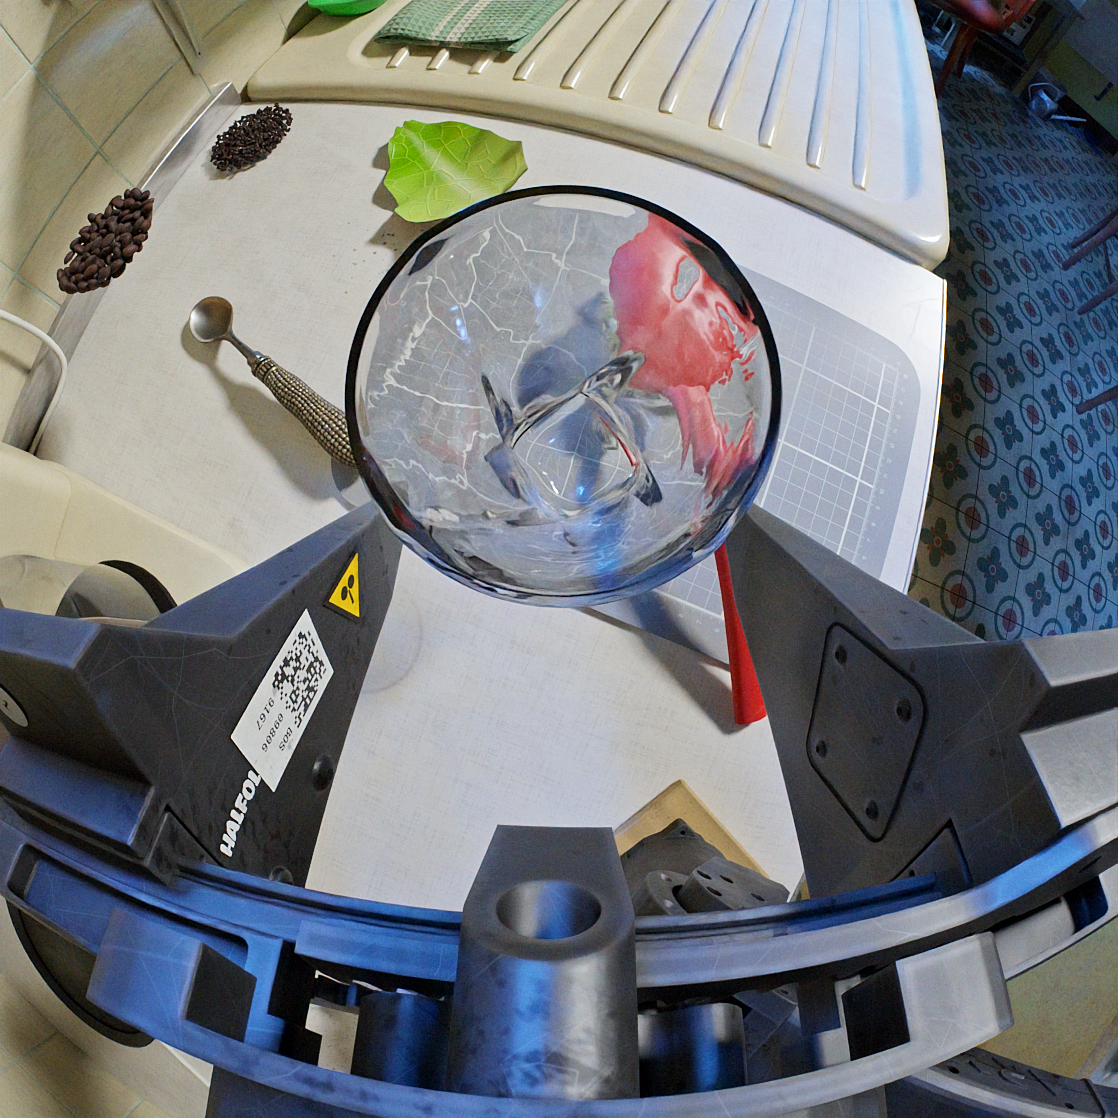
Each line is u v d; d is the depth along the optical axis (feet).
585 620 0.935
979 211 4.307
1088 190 4.560
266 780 0.222
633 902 0.528
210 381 0.991
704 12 1.170
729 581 0.832
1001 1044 1.271
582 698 0.919
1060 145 4.684
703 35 1.122
